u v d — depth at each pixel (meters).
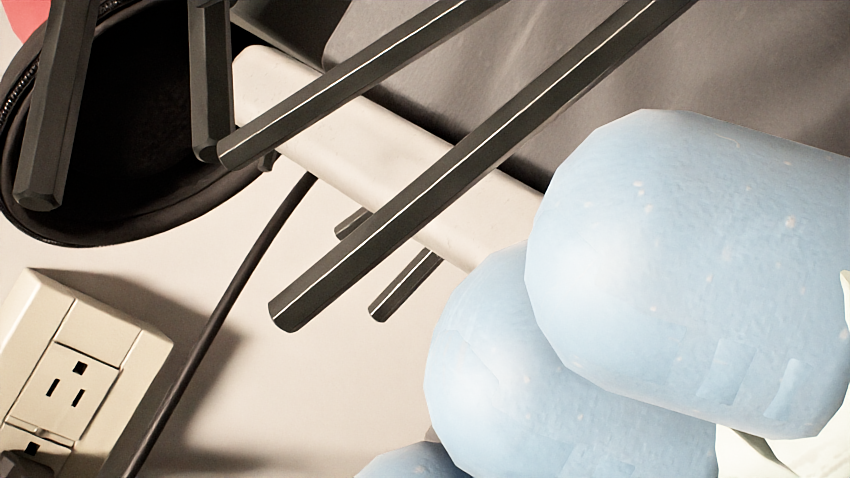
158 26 0.525
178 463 0.779
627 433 0.095
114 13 0.491
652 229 0.083
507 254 0.100
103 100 0.525
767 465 0.094
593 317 0.084
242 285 0.653
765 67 0.180
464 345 0.097
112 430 0.732
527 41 0.210
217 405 0.779
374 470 0.105
